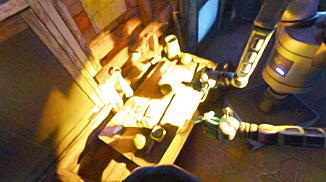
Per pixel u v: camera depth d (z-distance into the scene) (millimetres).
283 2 620
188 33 1901
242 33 2762
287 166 1503
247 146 1669
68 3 813
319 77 1017
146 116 1228
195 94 1267
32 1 628
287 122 1469
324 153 1515
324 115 1717
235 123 815
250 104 1642
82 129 1072
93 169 1460
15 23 609
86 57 906
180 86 1343
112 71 1076
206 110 1994
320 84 1937
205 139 1793
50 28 710
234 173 1546
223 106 1876
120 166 1746
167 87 1235
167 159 1514
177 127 1127
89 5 902
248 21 2933
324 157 1497
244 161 1591
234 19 2734
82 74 929
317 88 1913
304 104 1541
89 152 1335
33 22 651
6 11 580
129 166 1768
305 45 895
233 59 2438
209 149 1721
